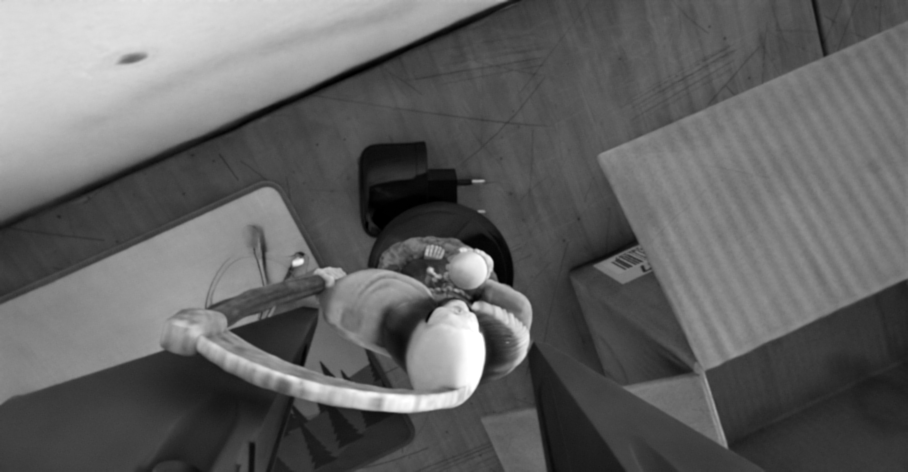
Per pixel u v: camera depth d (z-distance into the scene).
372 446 0.293
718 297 0.166
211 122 0.231
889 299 0.331
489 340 0.092
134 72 0.130
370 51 0.235
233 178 0.252
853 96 0.179
